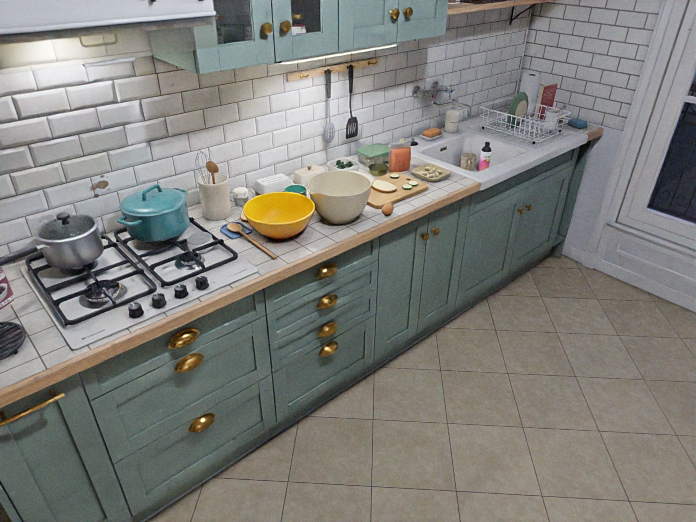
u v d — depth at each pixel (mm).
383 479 2072
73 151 1701
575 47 2996
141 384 1564
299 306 1905
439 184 2309
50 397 1379
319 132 2373
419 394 2454
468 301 2984
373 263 2104
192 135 1959
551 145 2740
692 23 2562
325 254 1823
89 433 1510
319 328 2053
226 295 1593
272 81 2097
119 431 1582
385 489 2034
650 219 3057
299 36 1725
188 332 1591
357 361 2335
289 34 1696
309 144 2363
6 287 1513
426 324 2622
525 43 3207
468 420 2327
